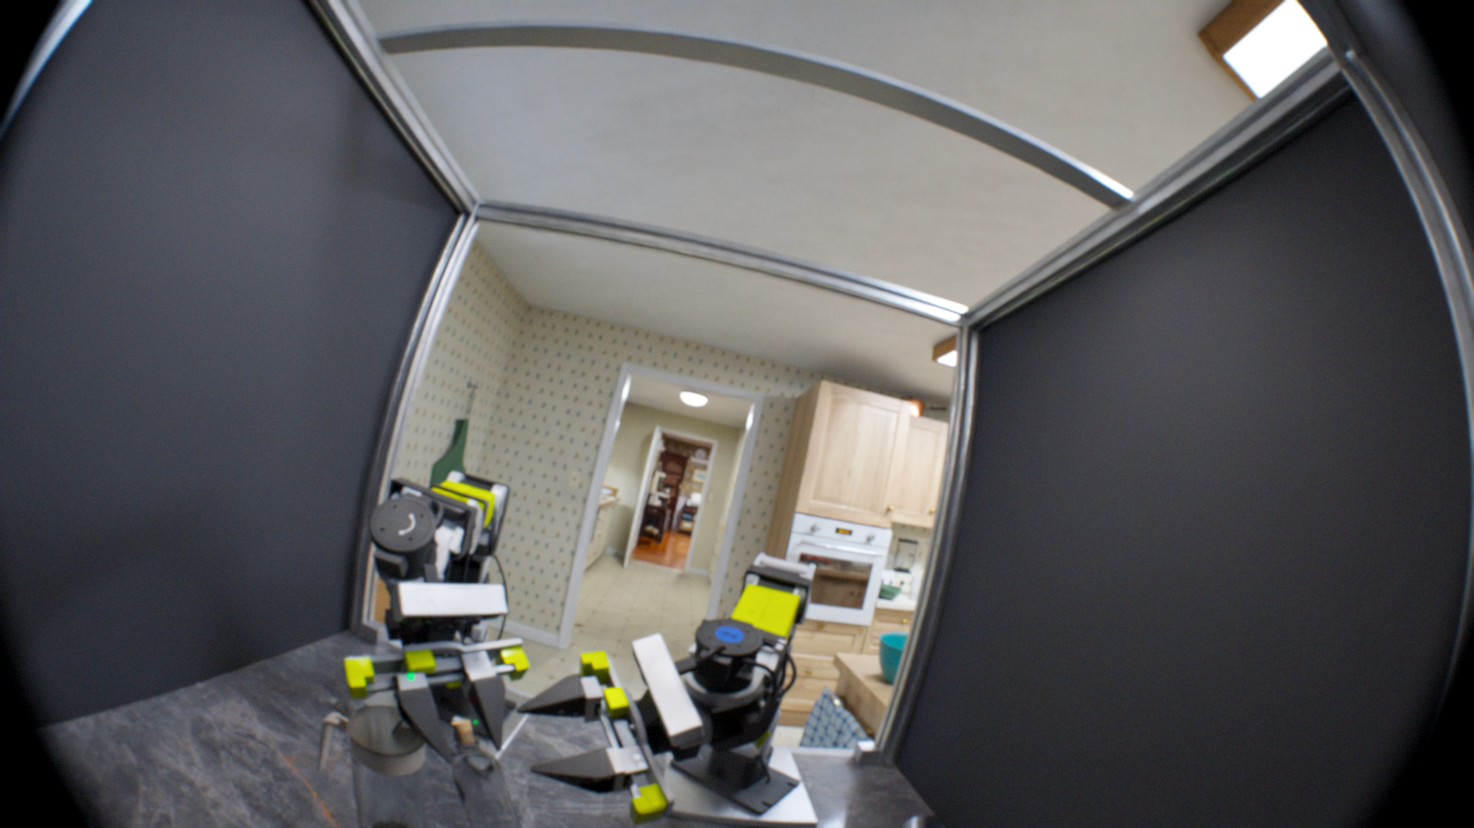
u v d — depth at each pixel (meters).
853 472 2.600
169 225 0.217
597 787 0.257
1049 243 1.241
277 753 0.256
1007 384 0.736
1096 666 0.368
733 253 0.842
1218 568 0.257
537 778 0.470
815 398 2.715
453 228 0.808
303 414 0.513
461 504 0.372
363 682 0.222
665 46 0.425
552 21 0.402
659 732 0.306
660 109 1.128
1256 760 0.121
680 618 4.223
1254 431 0.251
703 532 6.789
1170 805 0.177
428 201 0.706
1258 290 0.255
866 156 1.150
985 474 0.743
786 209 1.501
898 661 1.099
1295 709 0.112
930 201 1.257
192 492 0.300
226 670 0.312
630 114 1.163
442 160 0.666
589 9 0.797
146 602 0.199
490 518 0.526
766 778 0.576
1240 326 0.280
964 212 1.253
